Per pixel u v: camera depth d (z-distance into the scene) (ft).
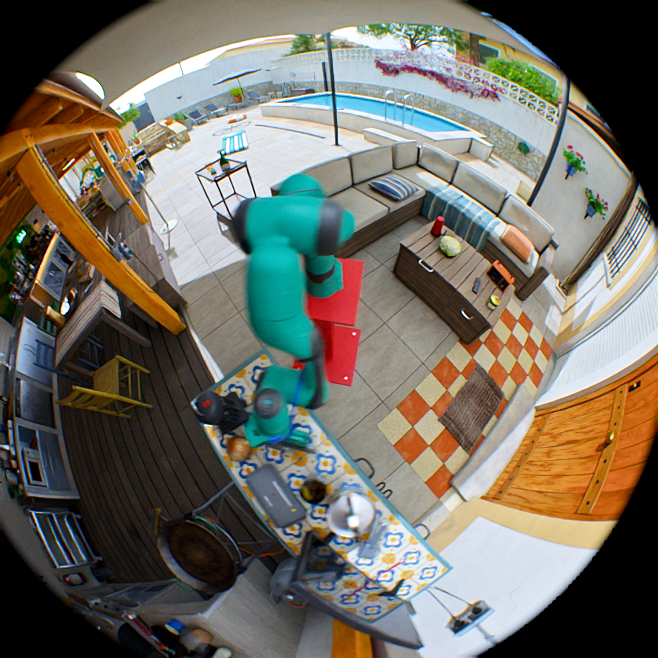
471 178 5.694
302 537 1.954
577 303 4.088
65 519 2.985
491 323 4.095
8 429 2.170
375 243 7.157
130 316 7.192
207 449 4.980
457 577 1.543
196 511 2.483
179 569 1.709
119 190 7.239
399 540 1.778
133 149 19.390
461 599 0.901
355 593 1.047
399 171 7.148
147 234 6.962
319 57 15.839
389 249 6.990
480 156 10.505
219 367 5.899
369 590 1.189
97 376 4.570
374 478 4.328
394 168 7.230
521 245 4.603
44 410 4.747
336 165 5.743
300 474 2.316
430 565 1.493
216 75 21.866
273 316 1.228
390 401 5.045
